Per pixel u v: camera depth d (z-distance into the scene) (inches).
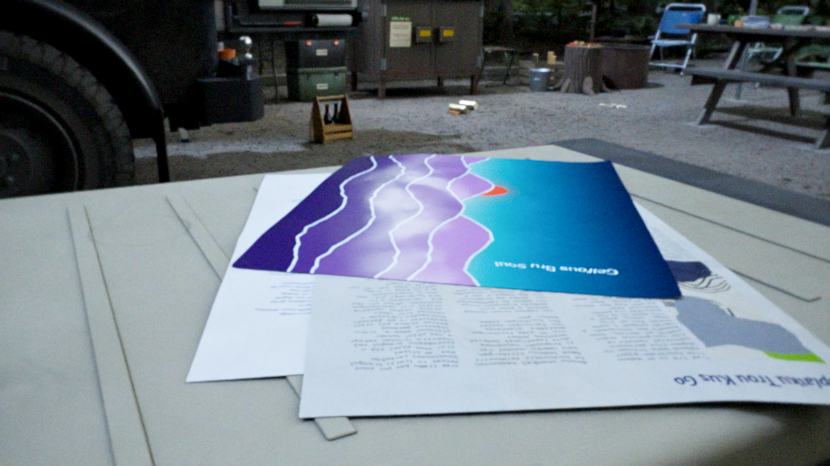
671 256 14.39
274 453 8.21
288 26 156.23
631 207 17.37
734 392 9.48
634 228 15.81
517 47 438.24
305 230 15.39
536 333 10.99
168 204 17.70
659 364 10.12
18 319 11.40
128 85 98.02
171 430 8.60
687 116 231.19
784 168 161.13
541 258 14.08
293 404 9.20
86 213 16.85
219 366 10.01
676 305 12.04
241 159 158.95
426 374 9.78
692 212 17.74
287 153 165.85
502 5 432.23
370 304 11.89
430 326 11.14
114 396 9.19
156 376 9.80
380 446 8.38
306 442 8.43
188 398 9.29
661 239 15.46
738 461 9.35
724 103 262.64
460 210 17.10
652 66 379.74
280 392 9.47
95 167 86.27
